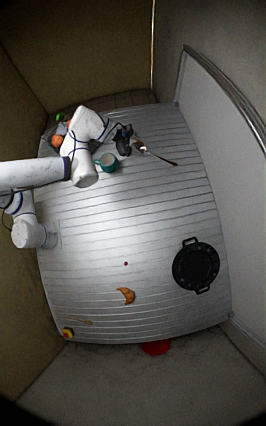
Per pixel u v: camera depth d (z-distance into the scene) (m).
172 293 0.789
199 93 0.728
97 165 0.988
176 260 0.819
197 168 0.978
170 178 0.960
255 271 0.540
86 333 0.700
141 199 0.927
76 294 0.778
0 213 1.012
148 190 0.941
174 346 1.109
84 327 0.713
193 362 0.771
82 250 0.851
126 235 0.876
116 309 0.760
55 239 0.817
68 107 2.173
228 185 0.730
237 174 0.628
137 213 0.907
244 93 0.501
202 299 0.772
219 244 0.858
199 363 0.733
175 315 0.749
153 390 0.483
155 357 0.965
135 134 0.621
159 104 1.130
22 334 0.660
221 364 0.621
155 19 0.832
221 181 0.797
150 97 2.179
